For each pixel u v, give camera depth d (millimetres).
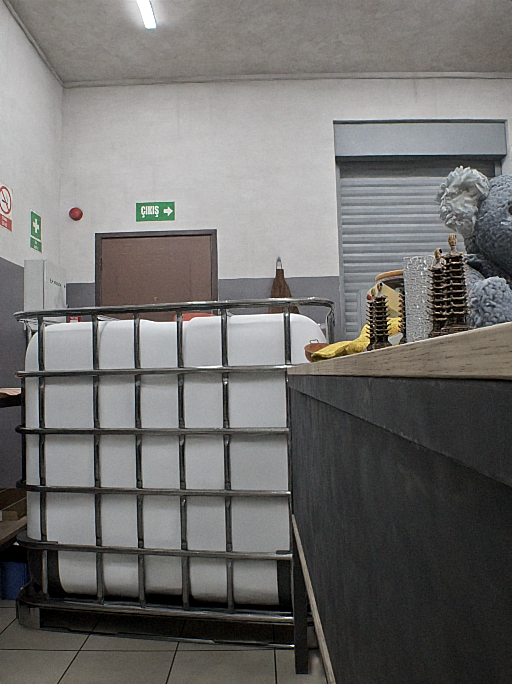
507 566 200
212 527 1813
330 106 4088
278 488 1784
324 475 798
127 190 4062
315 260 4016
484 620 222
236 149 4073
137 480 1848
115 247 4040
